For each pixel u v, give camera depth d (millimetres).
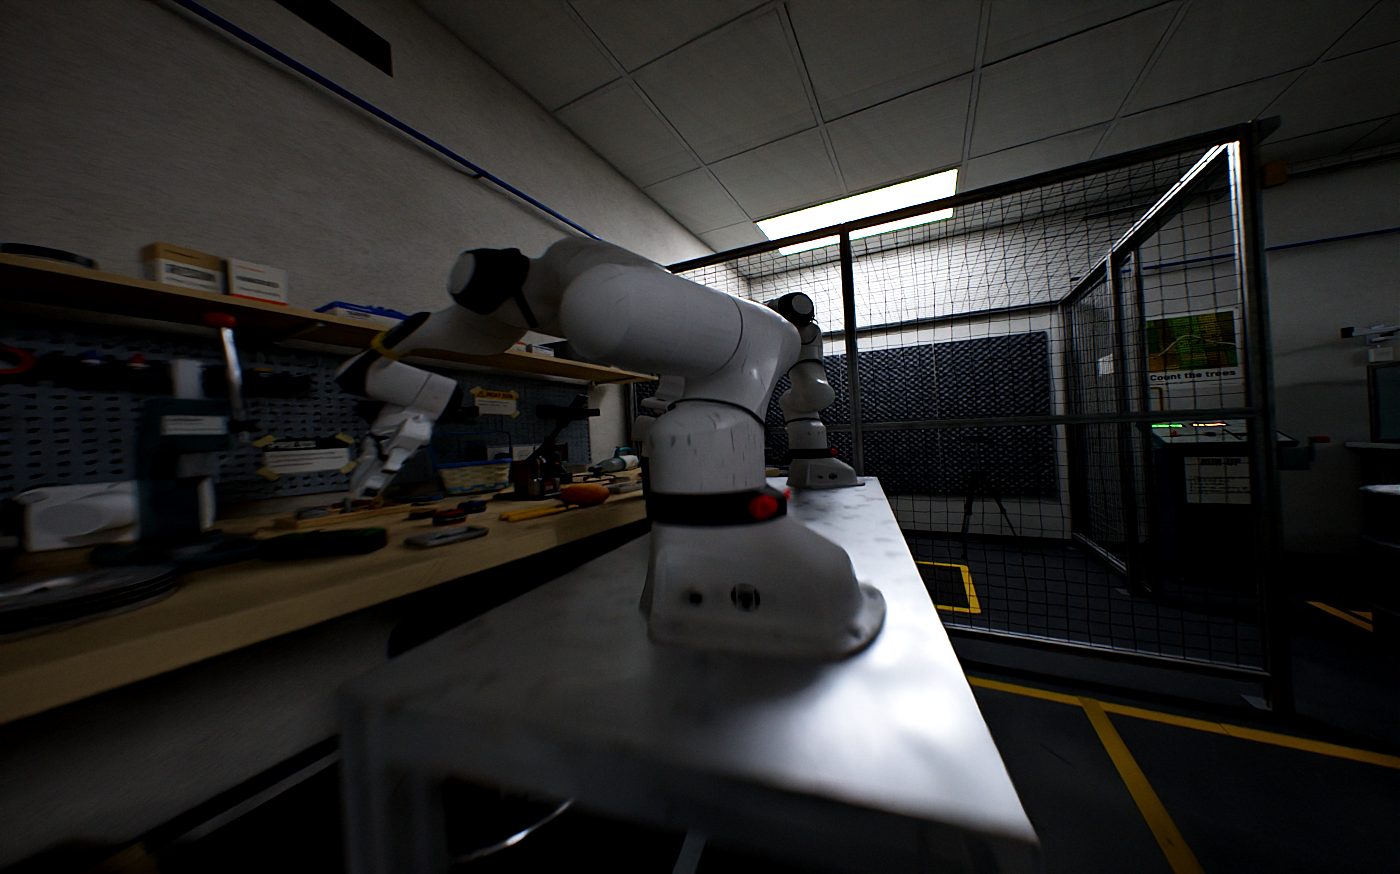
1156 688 1258
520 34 1386
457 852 638
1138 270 1823
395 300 1181
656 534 359
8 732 659
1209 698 1204
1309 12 1408
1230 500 2024
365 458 704
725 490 345
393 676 277
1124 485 1928
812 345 1166
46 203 714
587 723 224
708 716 226
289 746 940
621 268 296
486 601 888
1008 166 2189
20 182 694
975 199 1407
